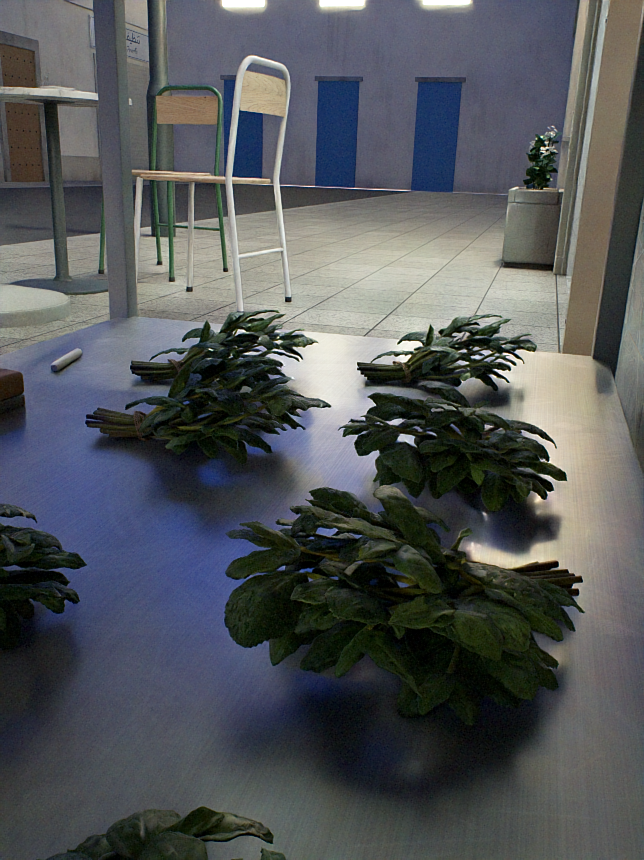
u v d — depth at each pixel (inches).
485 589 15.24
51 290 112.74
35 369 33.61
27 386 31.11
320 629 12.99
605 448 26.47
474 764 12.19
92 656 14.46
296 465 23.96
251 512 20.63
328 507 15.03
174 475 22.87
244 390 31.67
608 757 12.45
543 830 11.04
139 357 36.31
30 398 29.60
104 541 18.79
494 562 18.46
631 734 12.98
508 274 167.16
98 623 15.49
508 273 168.81
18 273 142.84
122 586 16.85
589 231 67.64
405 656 14.58
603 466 24.82
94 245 192.70
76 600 15.11
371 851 10.59
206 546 18.72
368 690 13.79
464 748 12.51
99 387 31.34
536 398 32.04
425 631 14.57
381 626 13.35
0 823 10.84
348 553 14.07
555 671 14.52
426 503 21.58
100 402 29.43
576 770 12.16
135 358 36.10
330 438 26.45
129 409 28.73
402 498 14.67
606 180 66.20
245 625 12.84
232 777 11.75
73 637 15.01
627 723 13.24
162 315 109.69
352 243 222.66
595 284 68.73
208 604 16.28
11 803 11.17
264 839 8.16
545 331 108.26
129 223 44.08
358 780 11.78
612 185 66.19
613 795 11.71
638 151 36.16
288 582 13.92
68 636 15.04
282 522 16.16
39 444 24.93
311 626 13.01
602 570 18.29
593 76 156.71
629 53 63.23
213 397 23.09
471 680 13.32
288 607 13.56
